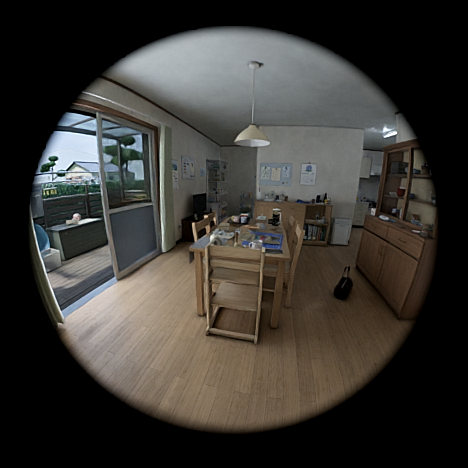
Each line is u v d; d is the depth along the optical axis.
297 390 1.050
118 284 2.224
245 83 2.076
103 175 1.964
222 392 1.049
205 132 4.511
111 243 2.173
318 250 3.574
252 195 6.492
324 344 1.417
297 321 1.702
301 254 3.362
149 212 2.908
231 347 1.411
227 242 1.698
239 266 1.367
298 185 3.995
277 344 1.440
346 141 3.544
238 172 6.385
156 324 1.617
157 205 3.093
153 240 3.070
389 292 1.832
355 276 2.542
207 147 5.073
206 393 1.037
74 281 2.191
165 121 2.987
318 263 2.987
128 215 2.452
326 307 1.893
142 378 1.093
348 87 1.893
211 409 0.933
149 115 2.562
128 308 1.801
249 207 6.258
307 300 2.024
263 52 1.446
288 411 0.910
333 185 3.835
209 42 1.305
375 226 2.273
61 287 2.016
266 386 1.091
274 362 1.274
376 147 4.883
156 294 2.075
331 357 1.286
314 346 1.404
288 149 3.843
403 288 1.599
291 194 4.077
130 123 2.257
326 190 3.894
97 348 1.272
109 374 1.069
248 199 6.559
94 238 3.340
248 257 1.332
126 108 2.101
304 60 1.504
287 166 3.935
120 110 2.013
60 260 2.554
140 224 2.716
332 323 1.654
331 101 2.378
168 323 1.641
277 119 3.389
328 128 3.556
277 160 3.952
